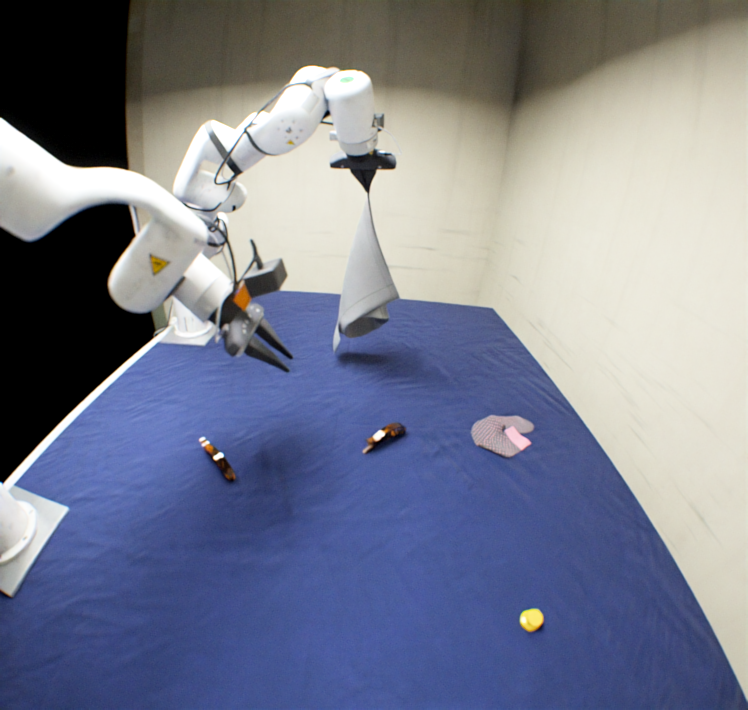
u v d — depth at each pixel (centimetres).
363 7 103.9
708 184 40.3
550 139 99.0
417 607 35.0
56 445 46.8
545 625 31.9
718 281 41.0
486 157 143.2
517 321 130.9
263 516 45.0
